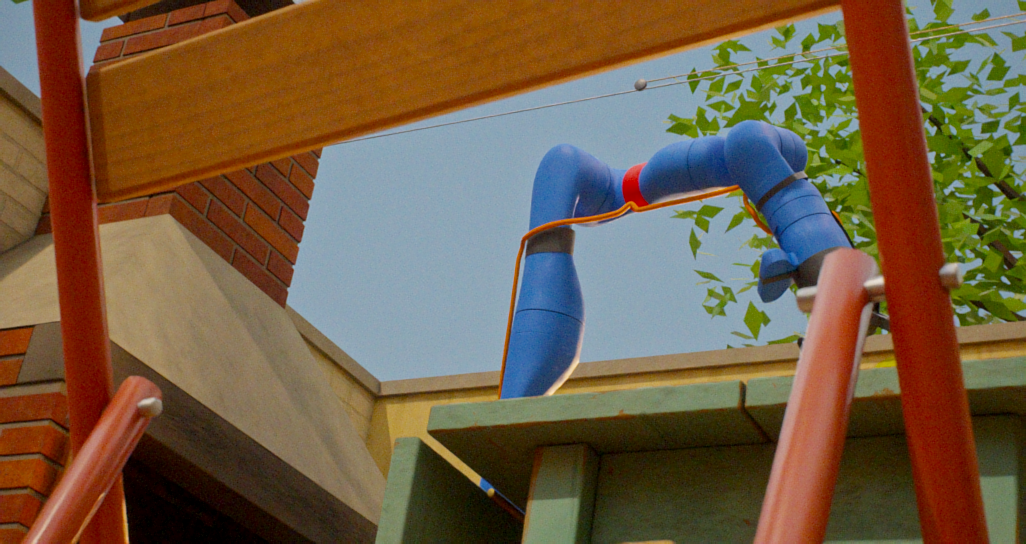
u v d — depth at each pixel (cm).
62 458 300.0
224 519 429.4
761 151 186.2
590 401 104.6
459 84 61.1
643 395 102.9
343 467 392.4
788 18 54.0
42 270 360.2
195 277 375.4
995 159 538.6
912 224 49.9
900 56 50.6
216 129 68.0
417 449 109.3
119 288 332.9
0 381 310.3
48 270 358.4
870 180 50.9
